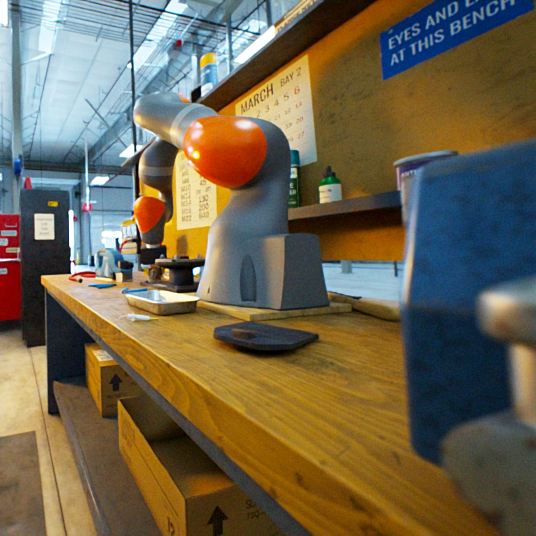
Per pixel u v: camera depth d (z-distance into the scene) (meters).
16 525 0.987
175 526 0.674
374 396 0.242
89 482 0.920
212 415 0.257
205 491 0.869
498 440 0.071
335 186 0.704
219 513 0.650
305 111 0.838
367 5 0.688
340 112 0.750
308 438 0.191
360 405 0.229
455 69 0.556
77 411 1.338
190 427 0.337
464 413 0.103
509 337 0.073
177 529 0.665
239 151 0.581
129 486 0.900
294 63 0.869
